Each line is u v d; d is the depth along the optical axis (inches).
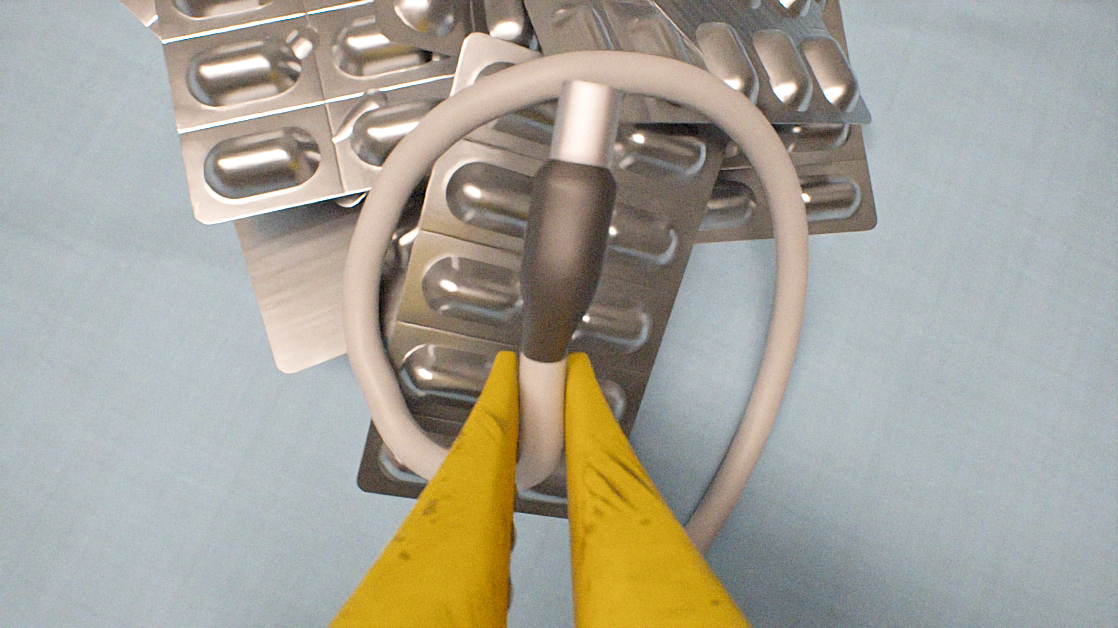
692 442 6.58
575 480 3.16
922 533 6.63
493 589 2.45
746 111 4.98
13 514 5.98
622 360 5.99
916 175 7.22
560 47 4.91
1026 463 6.82
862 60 7.38
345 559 6.15
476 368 5.55
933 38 7.49
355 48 5.24
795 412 6.71
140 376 6.25
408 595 2.28
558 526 6.35
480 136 5.18
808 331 6.85
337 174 5.29
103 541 6.01
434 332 5.51
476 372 5.53
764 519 6.52
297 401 6.33
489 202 5.13
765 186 5.53
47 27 6.69
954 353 6.94
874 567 6.54
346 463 6.28
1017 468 6.81
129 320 6.32
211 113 5.30
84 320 6.29
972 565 6.62
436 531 2.60
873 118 7.28
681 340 6.73
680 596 2.30
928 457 6.75
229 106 5.31
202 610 5.99
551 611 6.23
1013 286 7.11
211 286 6.43
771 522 6.52
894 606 6.49
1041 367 7.00
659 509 2.78
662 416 6.59
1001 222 7.21
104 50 6.70
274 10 5.42
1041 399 6.94
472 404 5.61
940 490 6.71
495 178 5.17
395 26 4.77
